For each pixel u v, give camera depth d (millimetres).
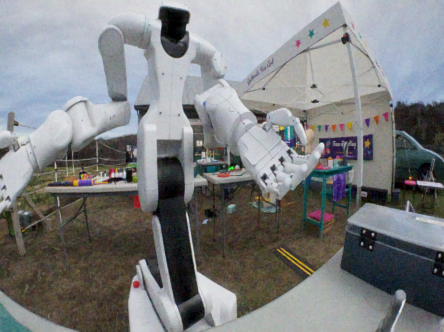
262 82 3537
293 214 2610
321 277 232
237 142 293
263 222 2440
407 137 2125
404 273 93
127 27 371
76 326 521
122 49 409
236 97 318
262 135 271
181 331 438
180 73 522
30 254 796
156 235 507
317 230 1819
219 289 705
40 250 974
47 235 1329
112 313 774
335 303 165
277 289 1101
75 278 926
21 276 462
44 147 181
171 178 524
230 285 1221
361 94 2645
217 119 317
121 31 369
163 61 471
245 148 270
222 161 4230
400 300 58
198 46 557
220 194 4364
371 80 2160
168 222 506
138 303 564
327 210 2504
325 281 218
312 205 2894
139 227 2286
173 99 518
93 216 2437
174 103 523
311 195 3570
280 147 248
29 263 679
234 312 620
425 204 1113
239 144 284
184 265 513
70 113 257
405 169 2189
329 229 1843
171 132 528
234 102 304
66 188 986
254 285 1192
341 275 215
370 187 2465
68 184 1017
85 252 1359
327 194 2043
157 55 453
